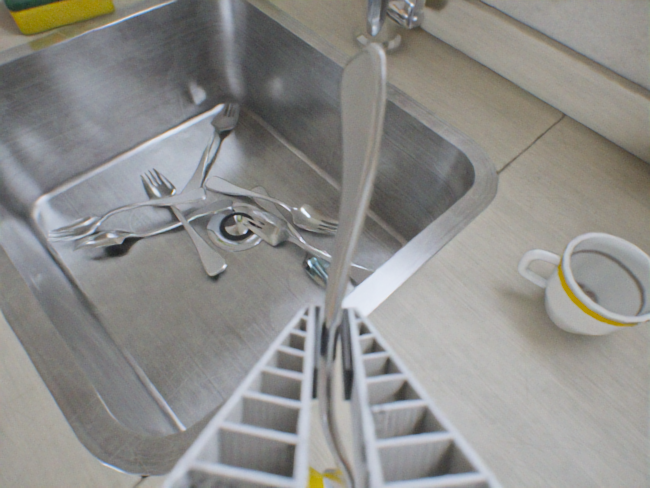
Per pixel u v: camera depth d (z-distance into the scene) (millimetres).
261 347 436
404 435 88
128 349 426
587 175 379
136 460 237
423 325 292
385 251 507
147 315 446
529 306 305
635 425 265
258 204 529
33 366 262
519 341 290
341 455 121
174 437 244
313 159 570
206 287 468
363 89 119
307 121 534
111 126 526
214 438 76
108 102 505
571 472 249
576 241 273
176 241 497
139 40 486
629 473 250
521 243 334
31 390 254
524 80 432
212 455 76
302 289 474
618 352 290
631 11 348
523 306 305
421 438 77
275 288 472
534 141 400
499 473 246
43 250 451
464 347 286
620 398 274
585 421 265
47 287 340
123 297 456
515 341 290
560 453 254
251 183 550
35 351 265
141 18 473
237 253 493
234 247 496
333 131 506
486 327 294
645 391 277
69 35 439
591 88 390
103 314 444
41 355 264
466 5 432
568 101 412
